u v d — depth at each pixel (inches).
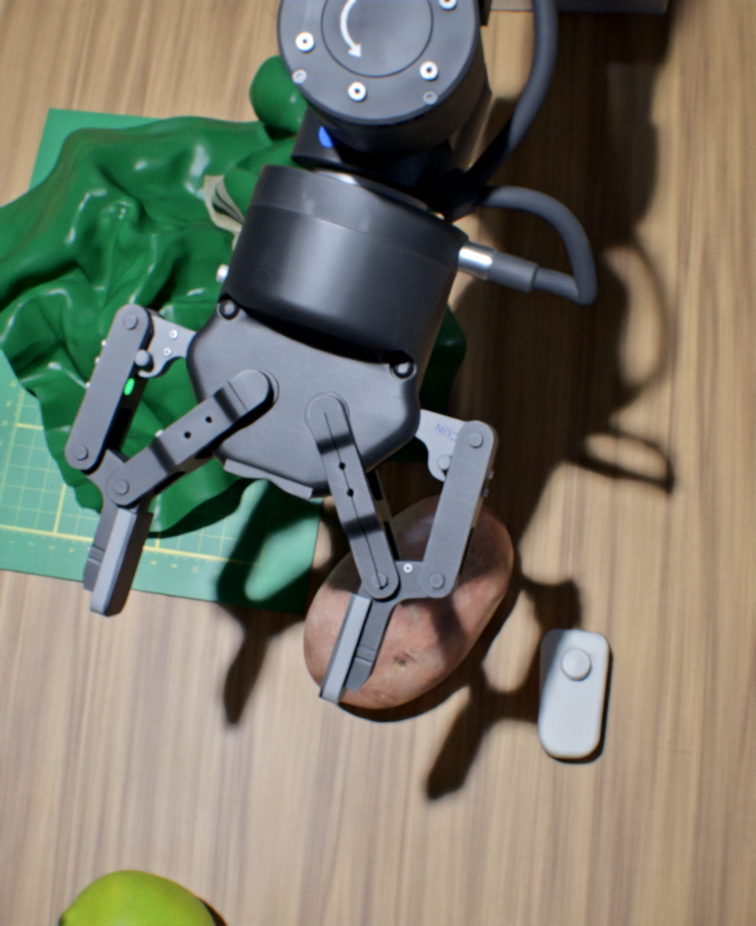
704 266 28.92
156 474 20.24
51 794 26.74
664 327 28.62
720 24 30.33
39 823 26.61
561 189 29.45
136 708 27.09
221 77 30.39
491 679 27.00
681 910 25.80
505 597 27.38
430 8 16.67
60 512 27.97
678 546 27.50
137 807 26.63
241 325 20.09
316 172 19.89
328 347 19.91
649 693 26.82
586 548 27.56
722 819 26.19
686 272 28.90
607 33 30.35
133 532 20.45
